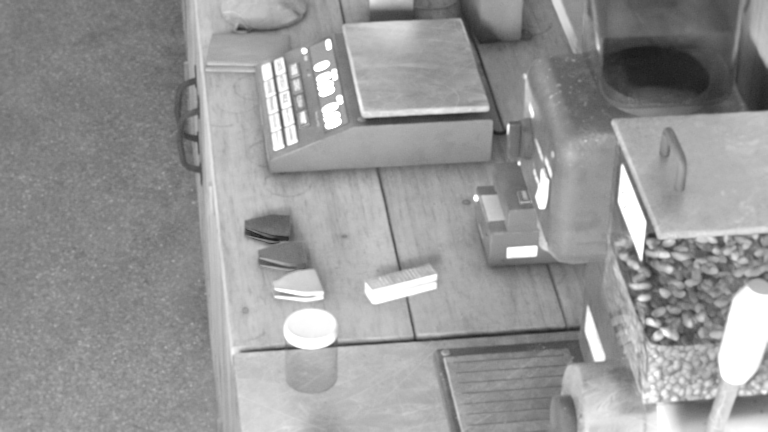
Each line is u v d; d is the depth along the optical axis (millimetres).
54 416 3859
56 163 4579
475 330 2644
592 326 2470
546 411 2468
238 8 3288
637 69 2261
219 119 3053
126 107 4779
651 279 2038
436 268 2752
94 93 4829
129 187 4504
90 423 3845
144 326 4096
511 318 2664
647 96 2180
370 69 2985
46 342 4046
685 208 1885
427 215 2854
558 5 2512
